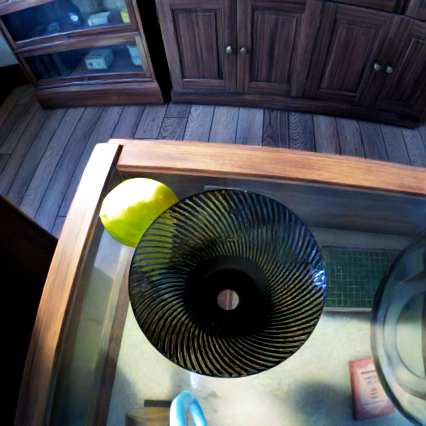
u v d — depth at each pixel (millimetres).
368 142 1387
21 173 1462
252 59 1249
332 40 1072
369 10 895
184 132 1484
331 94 1339
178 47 1234
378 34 985
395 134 1405
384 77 1165
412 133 1405
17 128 1644
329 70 1214
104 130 1542
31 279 332
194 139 1457
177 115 1546
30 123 1649
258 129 1461
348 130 1429
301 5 952
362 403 329
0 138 1623
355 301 391
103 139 1511
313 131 1436
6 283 286
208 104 1561
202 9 1045
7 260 287
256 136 1440
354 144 1385
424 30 890
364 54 1088
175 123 1519
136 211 216
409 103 1264
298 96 1398
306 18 1000
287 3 957
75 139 1534
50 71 1490
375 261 415
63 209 1330
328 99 1373
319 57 1160
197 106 1567
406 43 976
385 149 1362
